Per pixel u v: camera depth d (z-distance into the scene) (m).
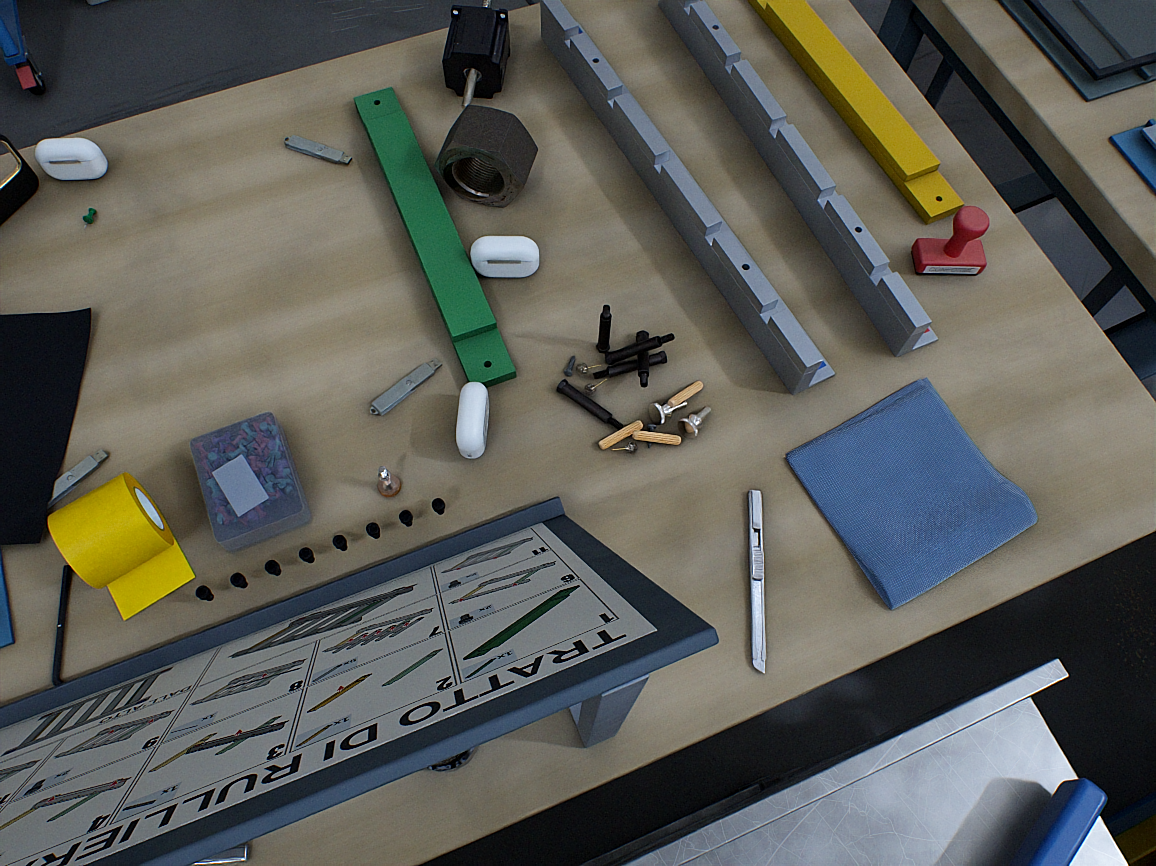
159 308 0.768
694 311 0.778
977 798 0.612
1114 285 0.997
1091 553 0.690
